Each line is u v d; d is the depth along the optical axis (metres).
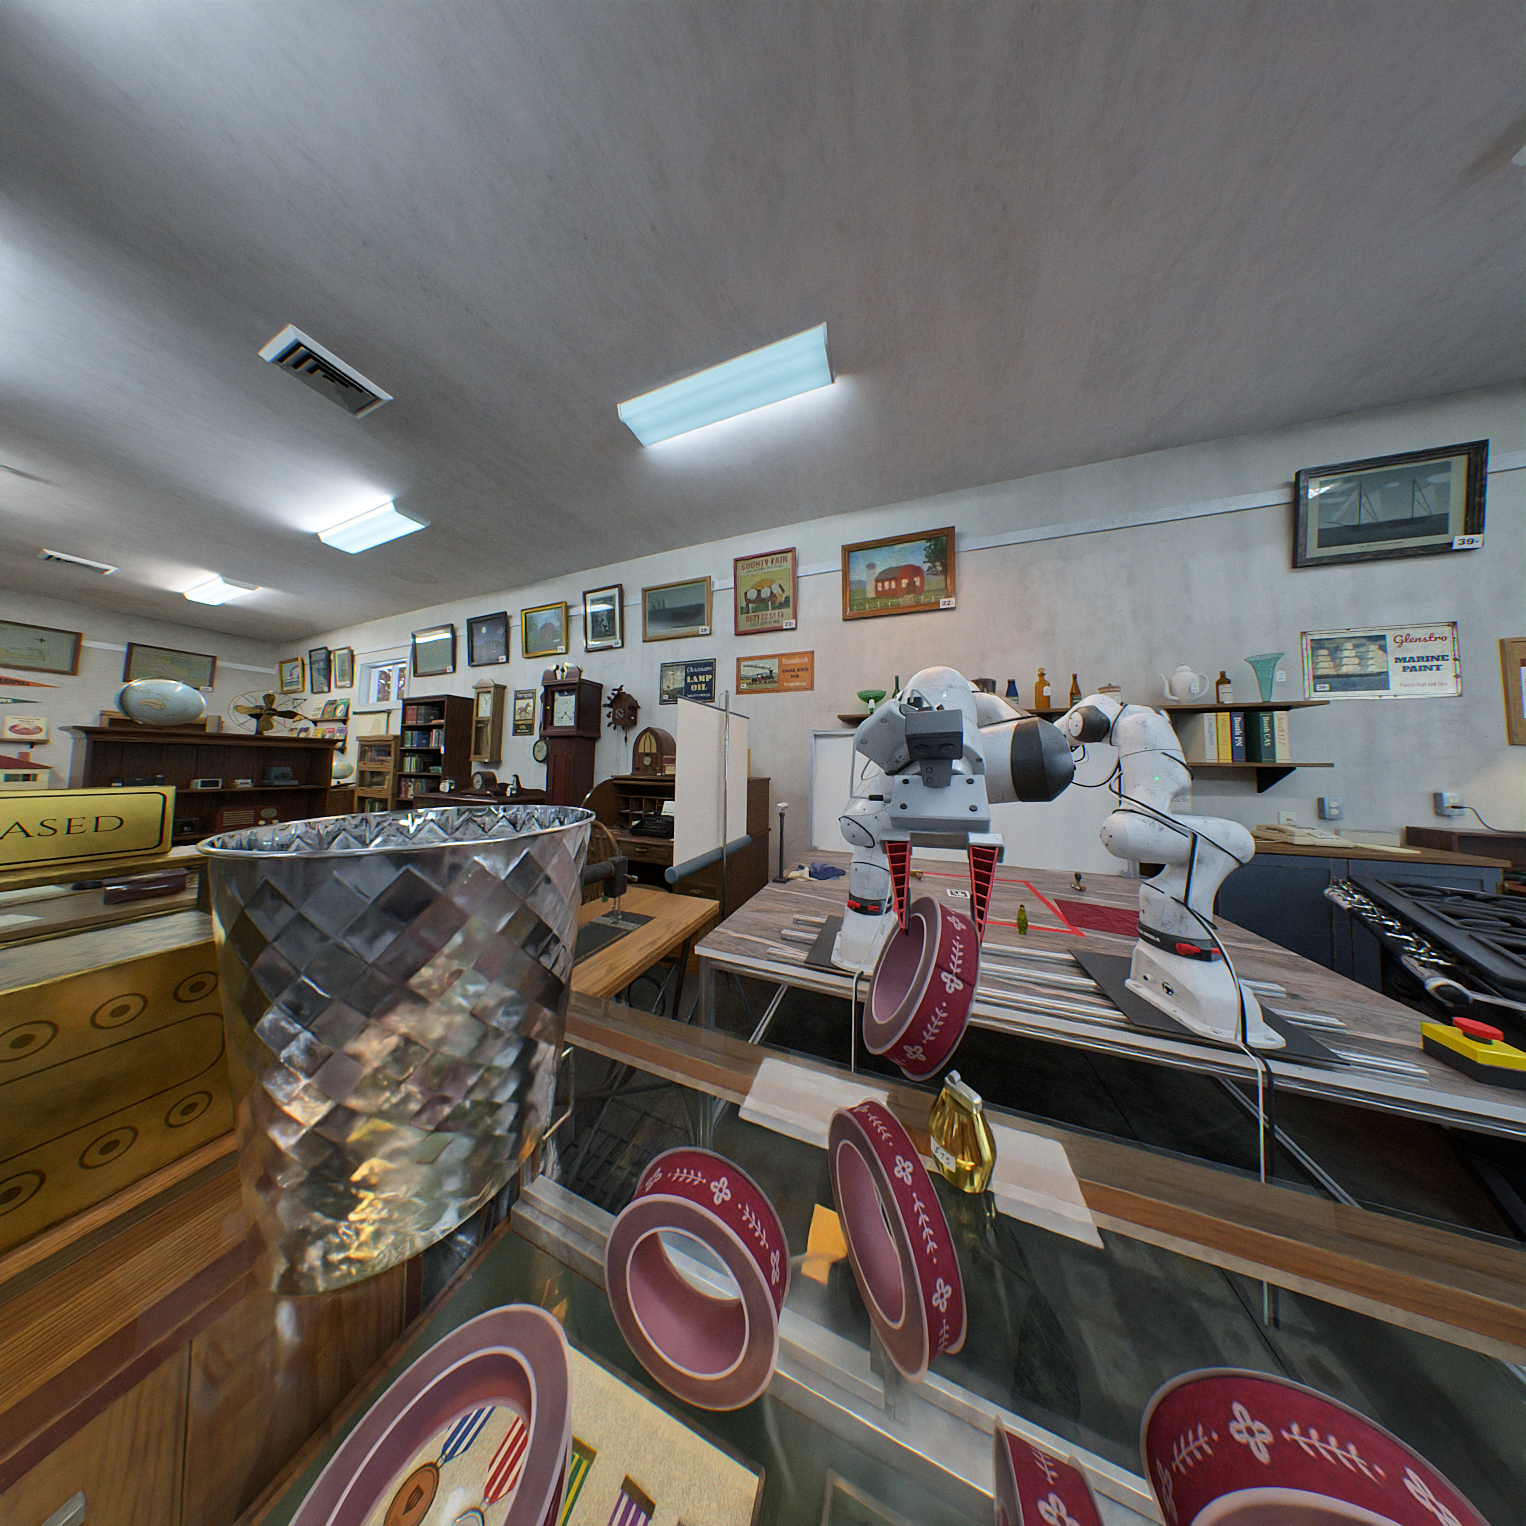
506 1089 0.262
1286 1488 0.109
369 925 0.207
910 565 2.577
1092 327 1.556
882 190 1.187
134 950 0.318
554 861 0.289
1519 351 1.577
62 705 4.376
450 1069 0.233
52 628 4.283
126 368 1.731
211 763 2.442
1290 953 0.942
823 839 2.138
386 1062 0.213
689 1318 0.193
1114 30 0.906
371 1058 0.210
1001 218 1.244
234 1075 0.204
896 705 0.330
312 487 2.531
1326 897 1.442
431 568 3.635
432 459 2.300
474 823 0.405
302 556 3.408
